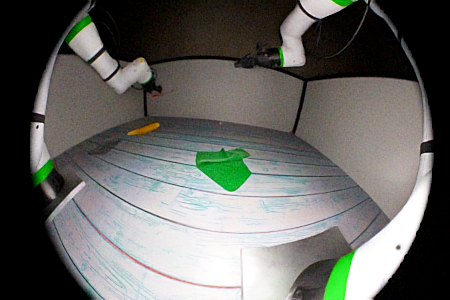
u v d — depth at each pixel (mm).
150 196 186
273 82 855
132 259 61
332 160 522
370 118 230
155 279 53
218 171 320
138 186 197
